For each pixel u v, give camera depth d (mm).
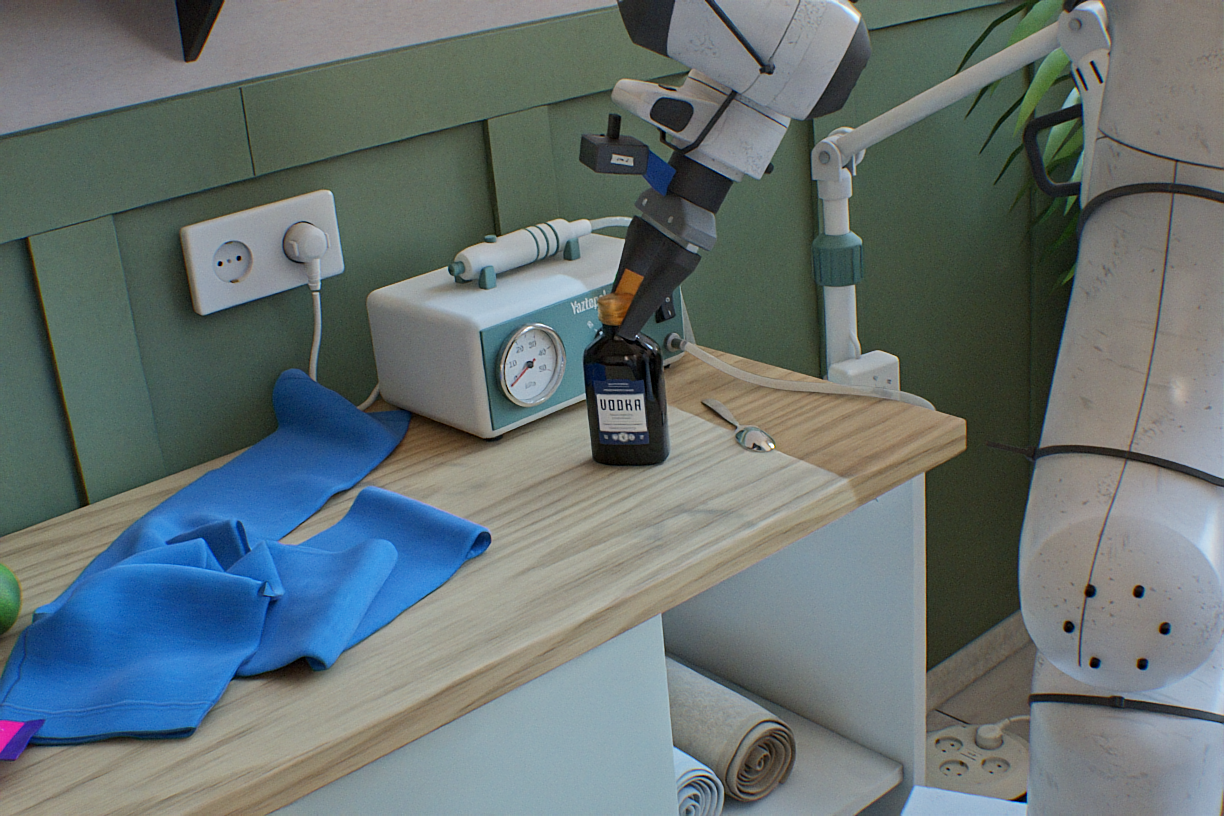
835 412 1279
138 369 1275
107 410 1264
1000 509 2255
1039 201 2133
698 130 1112
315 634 951
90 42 1192
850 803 1344
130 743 886
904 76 1886
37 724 886
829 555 1384
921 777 1394
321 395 1333
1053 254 2187
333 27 1340
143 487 1263
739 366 1406
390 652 967
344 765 884
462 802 981
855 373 1507
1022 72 2056
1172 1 615
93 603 956
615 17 1541
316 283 1345
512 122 1484
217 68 1273
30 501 1243
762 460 1199
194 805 822
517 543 1101
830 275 1504
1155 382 653
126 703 904
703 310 1733
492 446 1279
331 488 1202
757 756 1345
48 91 1178
